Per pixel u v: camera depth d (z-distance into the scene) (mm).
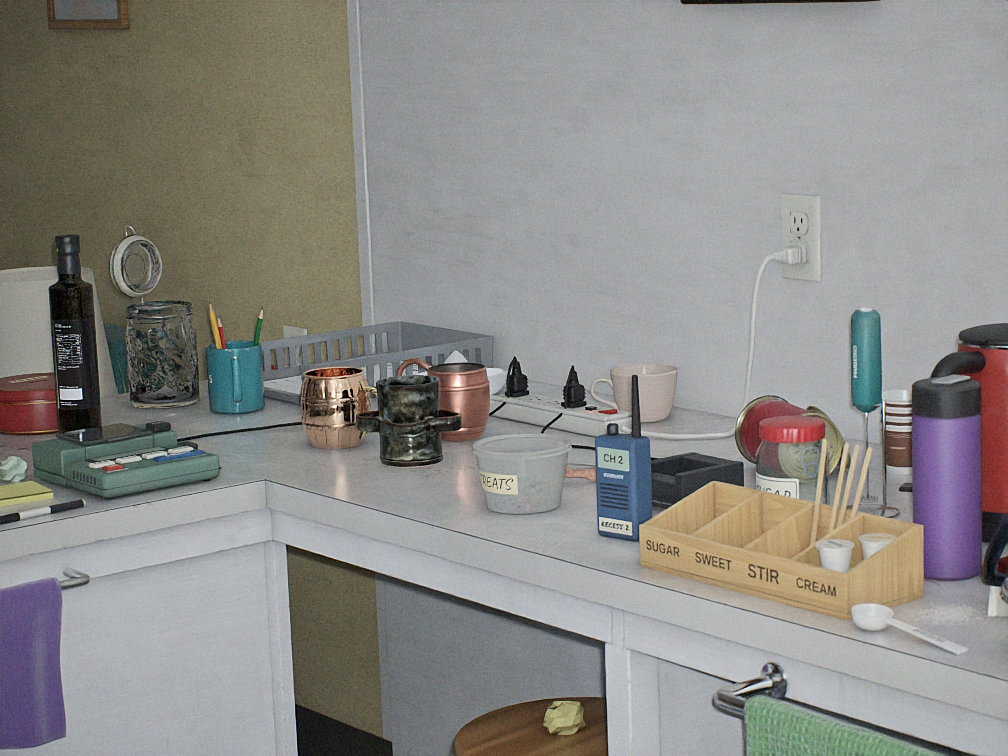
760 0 3143
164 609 2992
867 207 3043
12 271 3828
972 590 2365
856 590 2280
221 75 4235
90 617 2927
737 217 3236
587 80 3444
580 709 3003
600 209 3461
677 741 2588
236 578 3054
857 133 3039
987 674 2093
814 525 2431
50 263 4859
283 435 3289
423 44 3746
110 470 2932
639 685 2529
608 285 3471
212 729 3058
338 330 3795
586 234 3494
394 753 4050
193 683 3032
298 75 4040
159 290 4519
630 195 3404
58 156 4767
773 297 3202
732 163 3229
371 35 3855
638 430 2606
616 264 3450
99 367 3731
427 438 3043
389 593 3994
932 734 2183
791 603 2332
